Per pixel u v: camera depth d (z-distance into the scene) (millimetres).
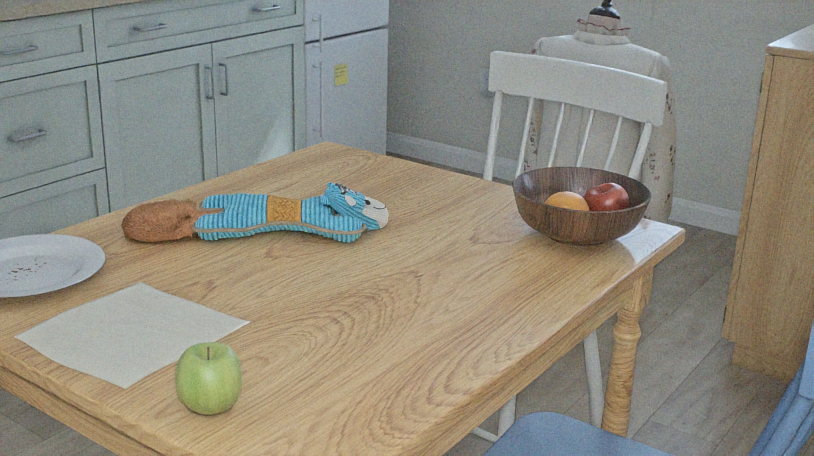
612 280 1333
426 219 1535
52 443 2220
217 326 1176
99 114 2763
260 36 3215
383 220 1480
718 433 2329
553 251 1425
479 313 1229
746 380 2569
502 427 1758
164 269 1330
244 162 3309
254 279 1308
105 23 2711
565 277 1339
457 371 1091
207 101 3092
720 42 3399
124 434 1087
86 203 2808
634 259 1404
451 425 1024
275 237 1449
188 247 1405
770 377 2586
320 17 3402
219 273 1323
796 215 2420
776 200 2440
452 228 1501
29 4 2468
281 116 3406
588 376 1999
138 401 1014
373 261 1374
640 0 3530
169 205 1437
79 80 2680
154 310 1212
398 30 4217
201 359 987
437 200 1618
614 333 1575
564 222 1385
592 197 1441
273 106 3360
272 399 1026
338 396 1035
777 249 2475
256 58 3235
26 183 2619
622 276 1349
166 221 1410
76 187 2758
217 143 3173
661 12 3495
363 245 1428
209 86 3083
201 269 1334
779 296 2507
